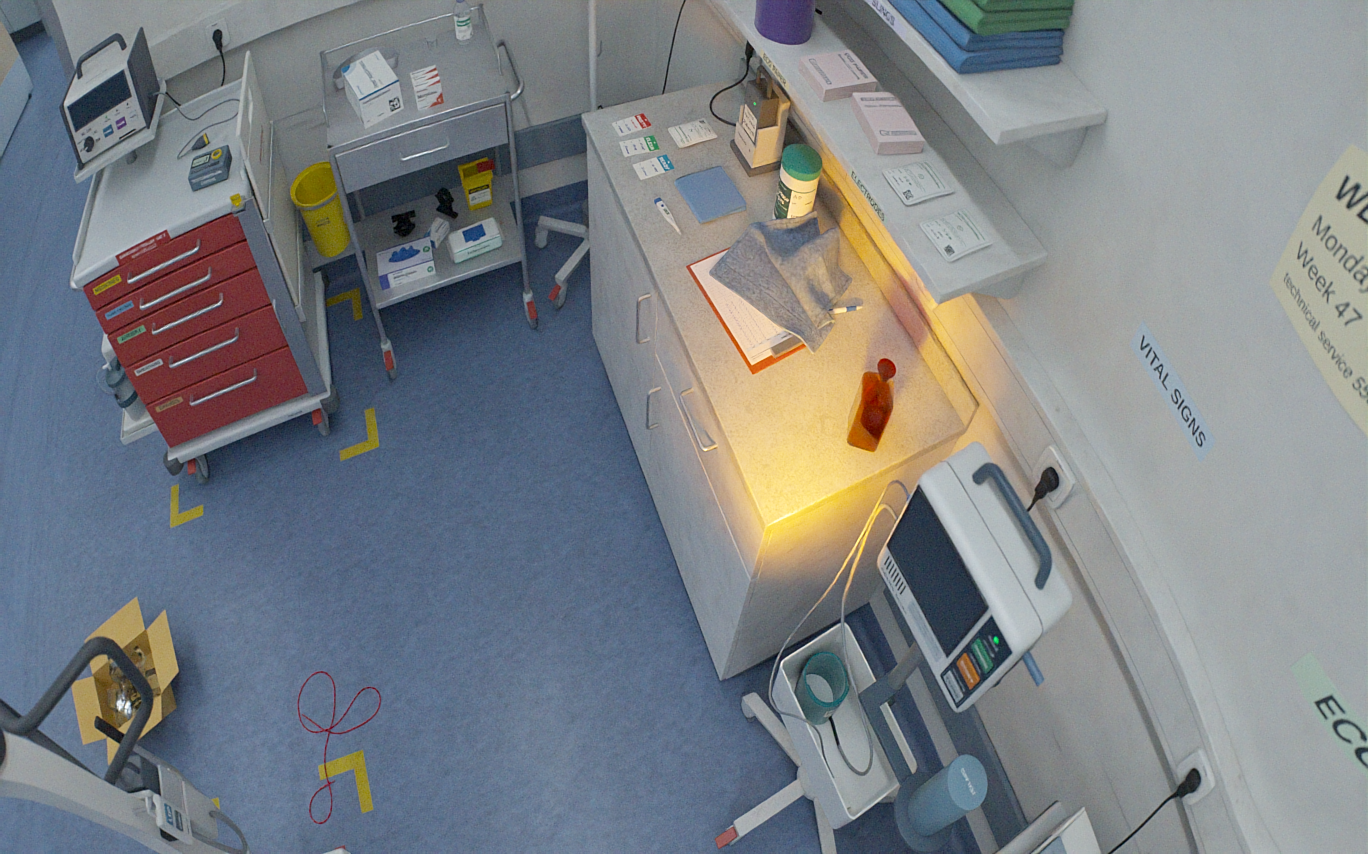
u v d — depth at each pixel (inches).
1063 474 46.07
